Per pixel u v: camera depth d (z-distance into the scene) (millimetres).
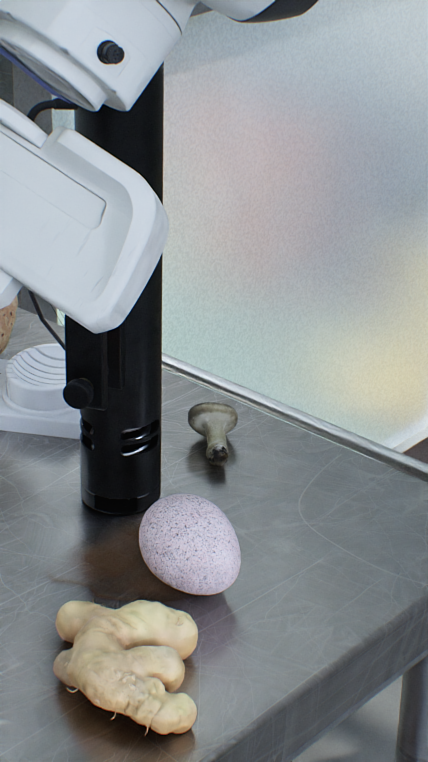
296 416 1351
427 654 1146
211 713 989
